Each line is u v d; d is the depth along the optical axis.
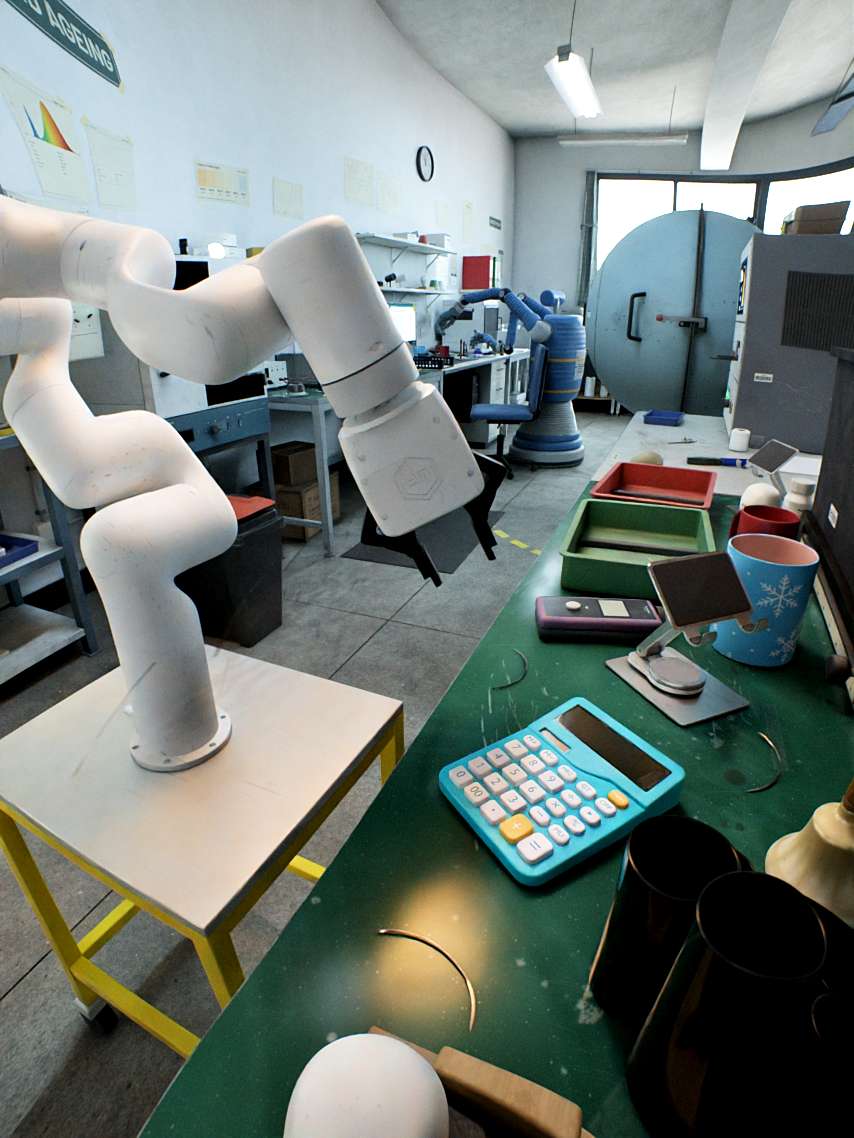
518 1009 0.319
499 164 6.379
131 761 0.716
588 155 6.504
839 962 0.329
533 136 6.591
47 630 2.051
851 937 0.324
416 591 2.589
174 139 2.483
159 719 0.687
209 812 0.644
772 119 5.715
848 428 0.770
